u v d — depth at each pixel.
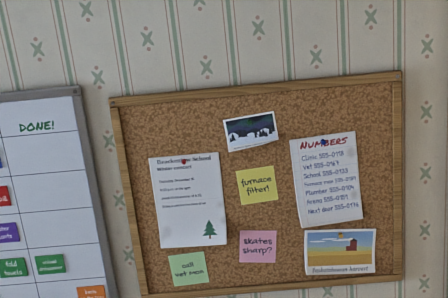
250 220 1.300
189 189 1.274
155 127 1.230
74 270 1.342
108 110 1.227
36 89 1.206
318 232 1.308
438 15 1.163
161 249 1.324
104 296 1.360
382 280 1.342
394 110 1.211
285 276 1.346
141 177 1.267
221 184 1.270
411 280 1.359
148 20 1.167
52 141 1.240
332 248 1.321
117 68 1.198
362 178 1.267
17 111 1.219
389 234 1.311
